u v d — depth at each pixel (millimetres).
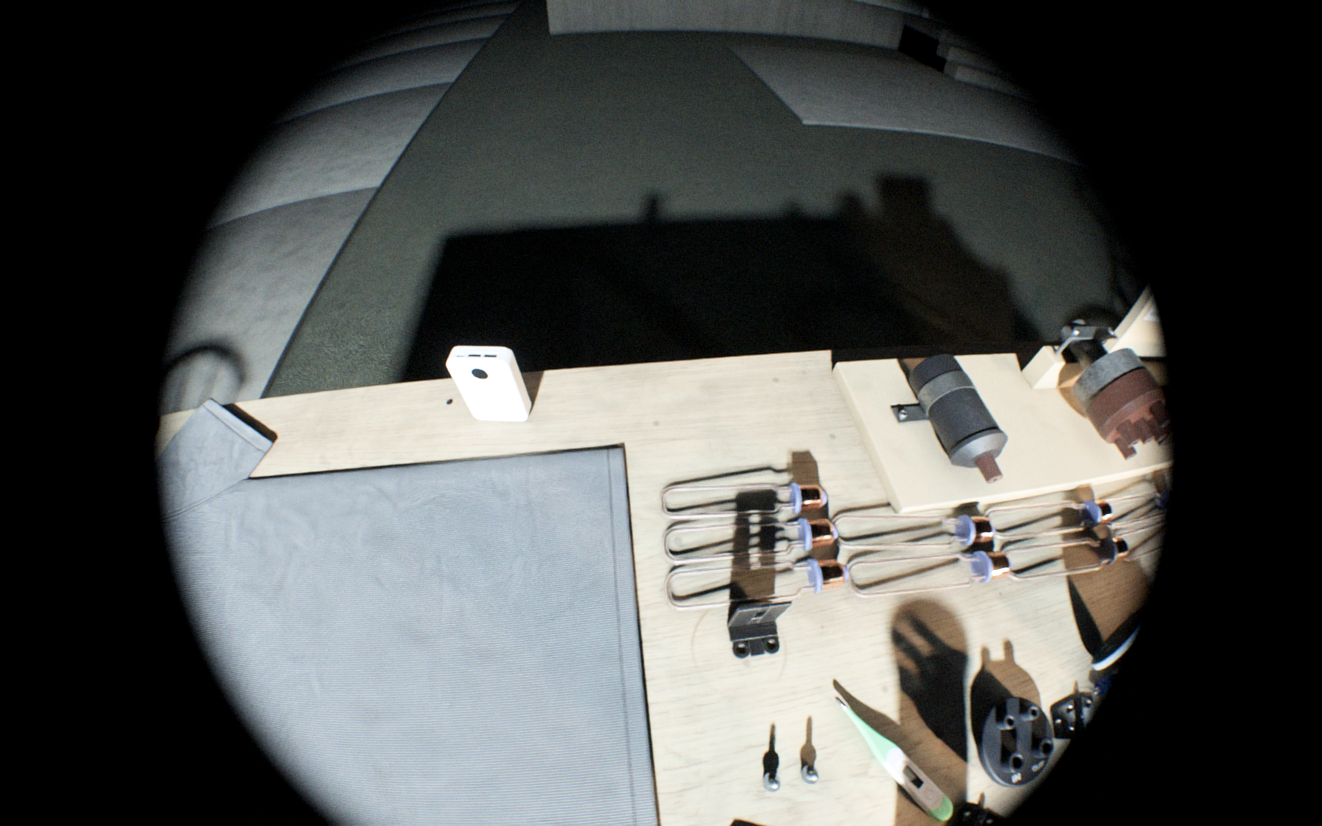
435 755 307
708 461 469
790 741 324
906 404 496
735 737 326
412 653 349
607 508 430
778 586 395
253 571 379
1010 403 502
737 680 350
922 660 358
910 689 344
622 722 327
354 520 415
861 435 489
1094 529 427
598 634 364
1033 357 552
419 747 309
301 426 484
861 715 334
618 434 487
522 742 316
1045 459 456
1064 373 496
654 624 374
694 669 354
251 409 497
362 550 398
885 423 480
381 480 441
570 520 422
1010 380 525
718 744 323
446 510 425
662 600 386
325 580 379
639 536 419
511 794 295
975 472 445
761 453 476
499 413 481
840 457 476
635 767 309
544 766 307
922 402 468
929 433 473
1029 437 474
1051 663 350
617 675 346
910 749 318
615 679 344
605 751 315
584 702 334
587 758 312
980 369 533
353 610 366
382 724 316
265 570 380
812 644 366
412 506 426
